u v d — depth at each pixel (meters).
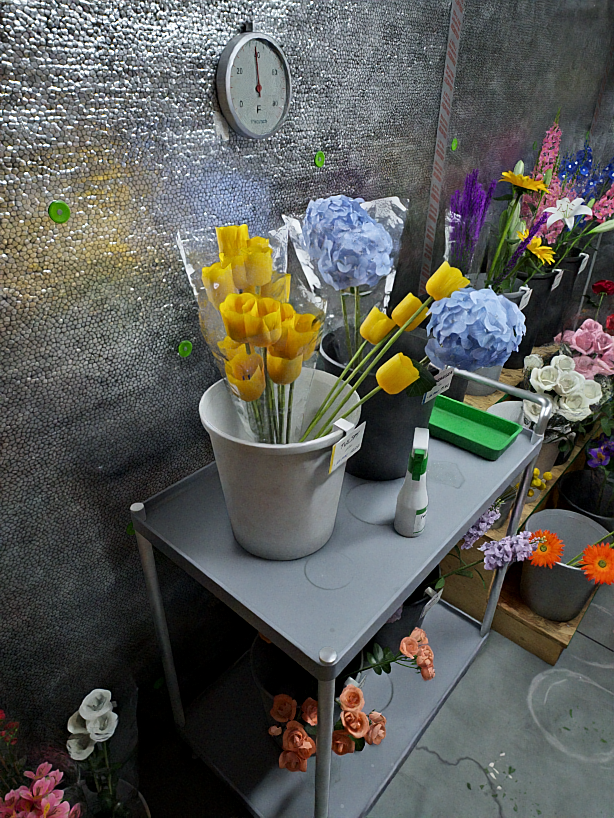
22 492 0.929
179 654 1.437
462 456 1.234
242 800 1.249
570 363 1.514
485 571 1.758
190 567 0.930
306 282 1.301
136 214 0.910
